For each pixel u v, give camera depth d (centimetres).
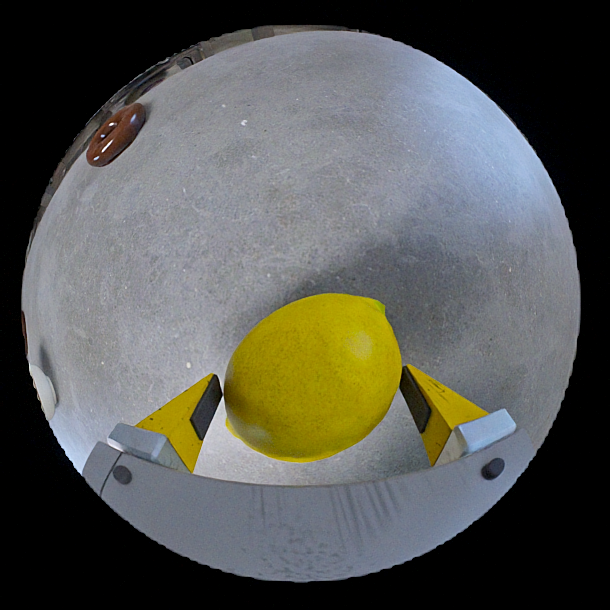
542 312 14.2
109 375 15.7
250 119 16.1
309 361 8.3
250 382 8.7
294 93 16.1
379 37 16.7
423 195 15.2
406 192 15.3
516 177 14.8
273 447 8.4
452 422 6.2
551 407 13.3
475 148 15.1
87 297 16.1
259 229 15.6
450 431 5.9
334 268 15.3
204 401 9.1
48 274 16.8
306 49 16.5
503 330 14.5
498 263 14.7
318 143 15.7
